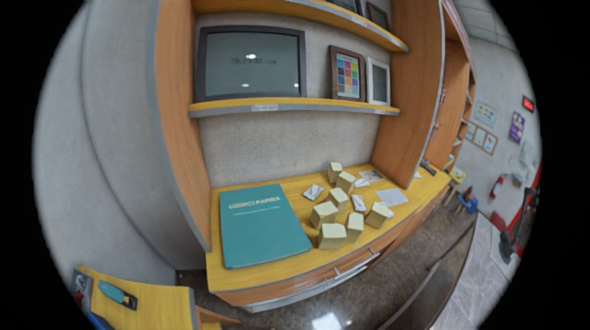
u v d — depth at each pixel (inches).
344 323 24.32
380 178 28.35
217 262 13.16
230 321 18.41
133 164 16.75
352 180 23.18
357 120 27.08
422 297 23.77
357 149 30.69
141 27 8.83
